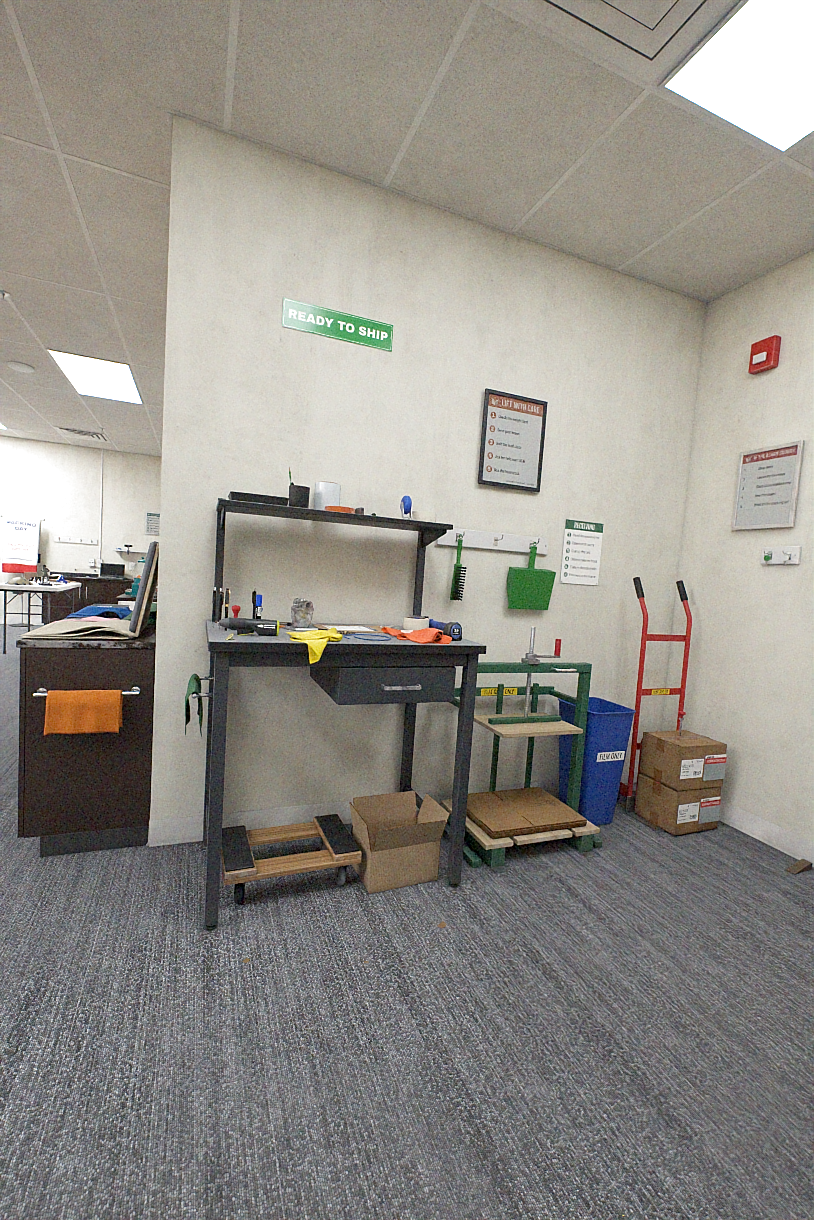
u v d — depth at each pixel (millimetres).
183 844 2106
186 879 1878
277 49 1618
